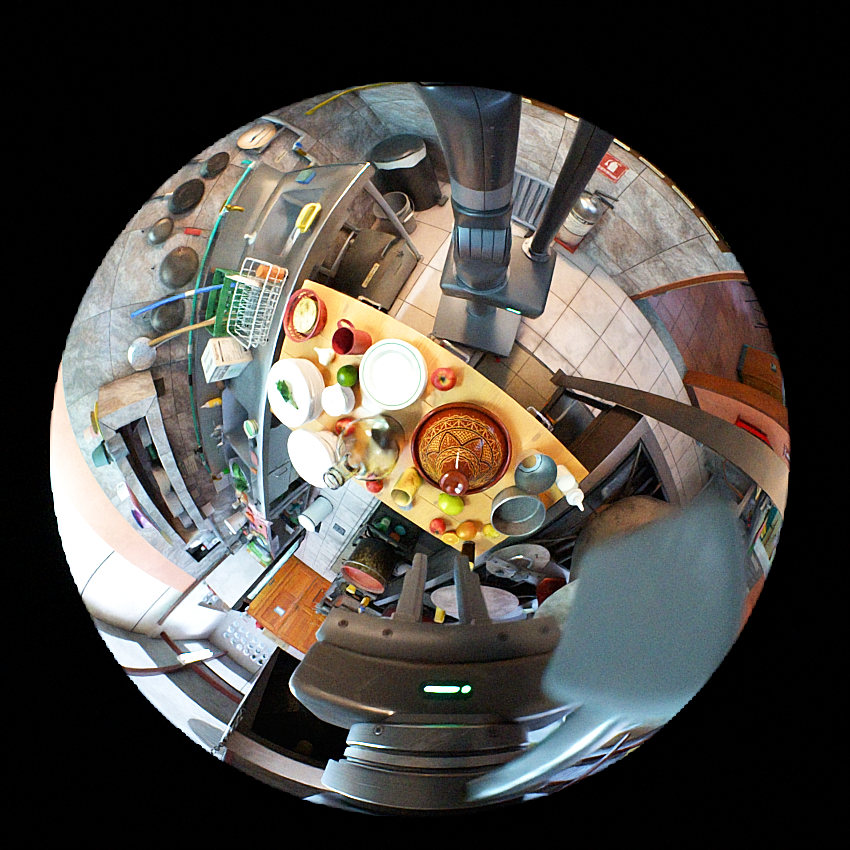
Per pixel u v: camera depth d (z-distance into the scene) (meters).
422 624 0.066
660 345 0.681
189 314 0.415
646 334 0.710
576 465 0.502
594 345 0.929
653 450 0.417
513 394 1.267
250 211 0.268
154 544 0.567
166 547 0.705
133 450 0.363
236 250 0.393
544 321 0.988
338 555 3.054
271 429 0.934
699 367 0.518
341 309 0.497
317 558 3.497
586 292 0.785
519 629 0.058
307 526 2.051
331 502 2.367
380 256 0.803
